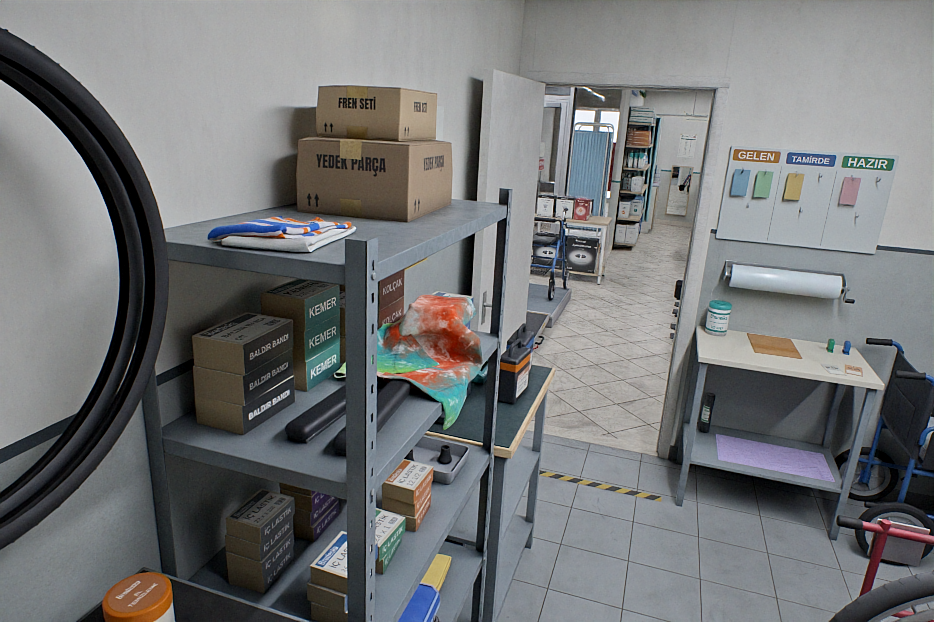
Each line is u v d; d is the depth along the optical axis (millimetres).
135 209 878
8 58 688
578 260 7437
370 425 990
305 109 1479
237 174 1281
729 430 3386
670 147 11904
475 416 2098
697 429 3378
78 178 940
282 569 1337
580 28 3136
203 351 1135
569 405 4203
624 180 9469
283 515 1300
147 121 1046
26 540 941
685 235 11158
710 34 2961
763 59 2919
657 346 5425
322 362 1390
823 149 2939
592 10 3097
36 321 908
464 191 2695
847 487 2854
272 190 1401
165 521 1186
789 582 2648
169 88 1081
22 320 887
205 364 1142
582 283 7427
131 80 1005
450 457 1785
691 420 3004
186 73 1113
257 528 1229
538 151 3328
